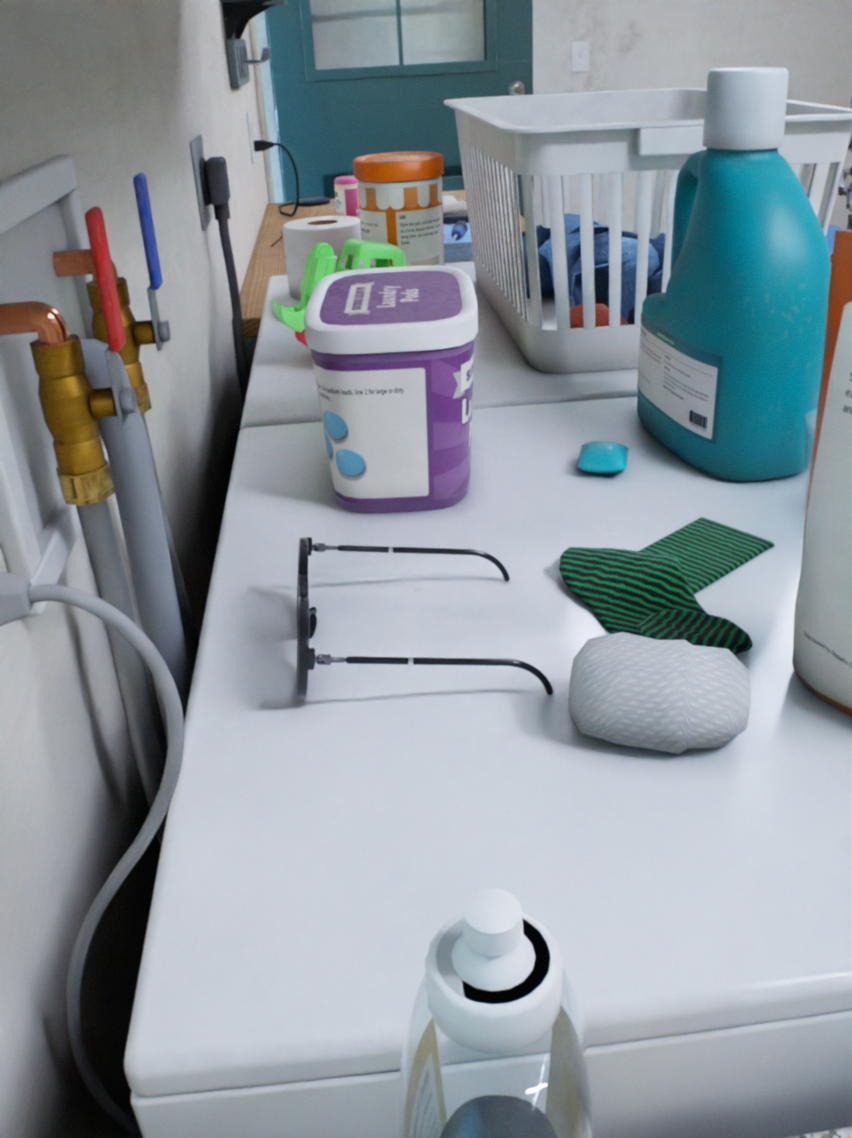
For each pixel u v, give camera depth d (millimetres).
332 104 3637
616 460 801
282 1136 387
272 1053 366
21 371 532
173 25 1222
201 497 1146
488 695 555
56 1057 492
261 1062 365
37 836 500
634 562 644
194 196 1296
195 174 1304
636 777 489
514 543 715
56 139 647
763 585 646
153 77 1046
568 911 416
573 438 889
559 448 870
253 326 1624
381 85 3628
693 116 1368
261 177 2633
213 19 1712
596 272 1204
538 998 214
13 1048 438
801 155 947
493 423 932
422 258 1208
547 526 737
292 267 1387
